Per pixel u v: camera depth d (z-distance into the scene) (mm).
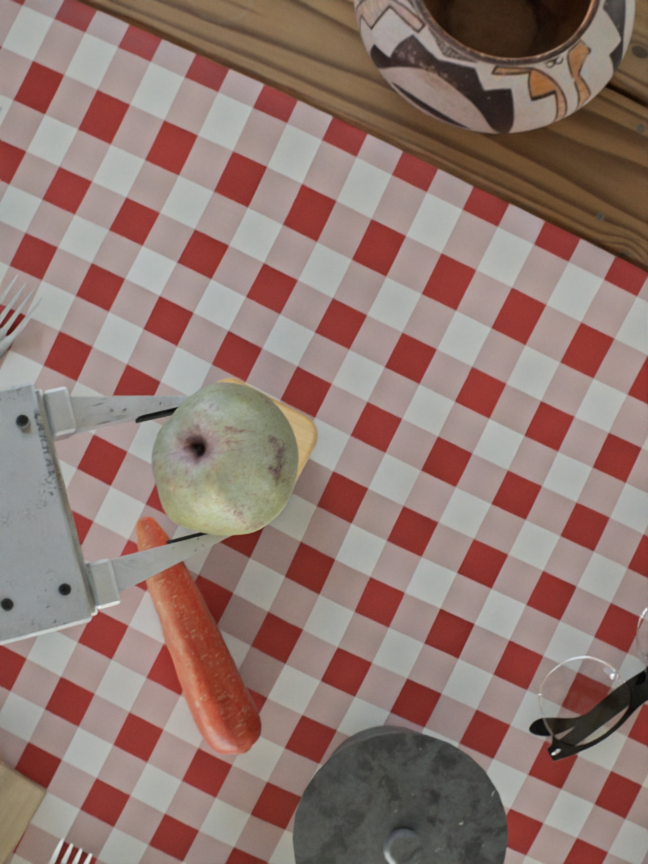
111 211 786
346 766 672
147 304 785
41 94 784
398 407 784
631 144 1106
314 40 1107
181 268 786
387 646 779
